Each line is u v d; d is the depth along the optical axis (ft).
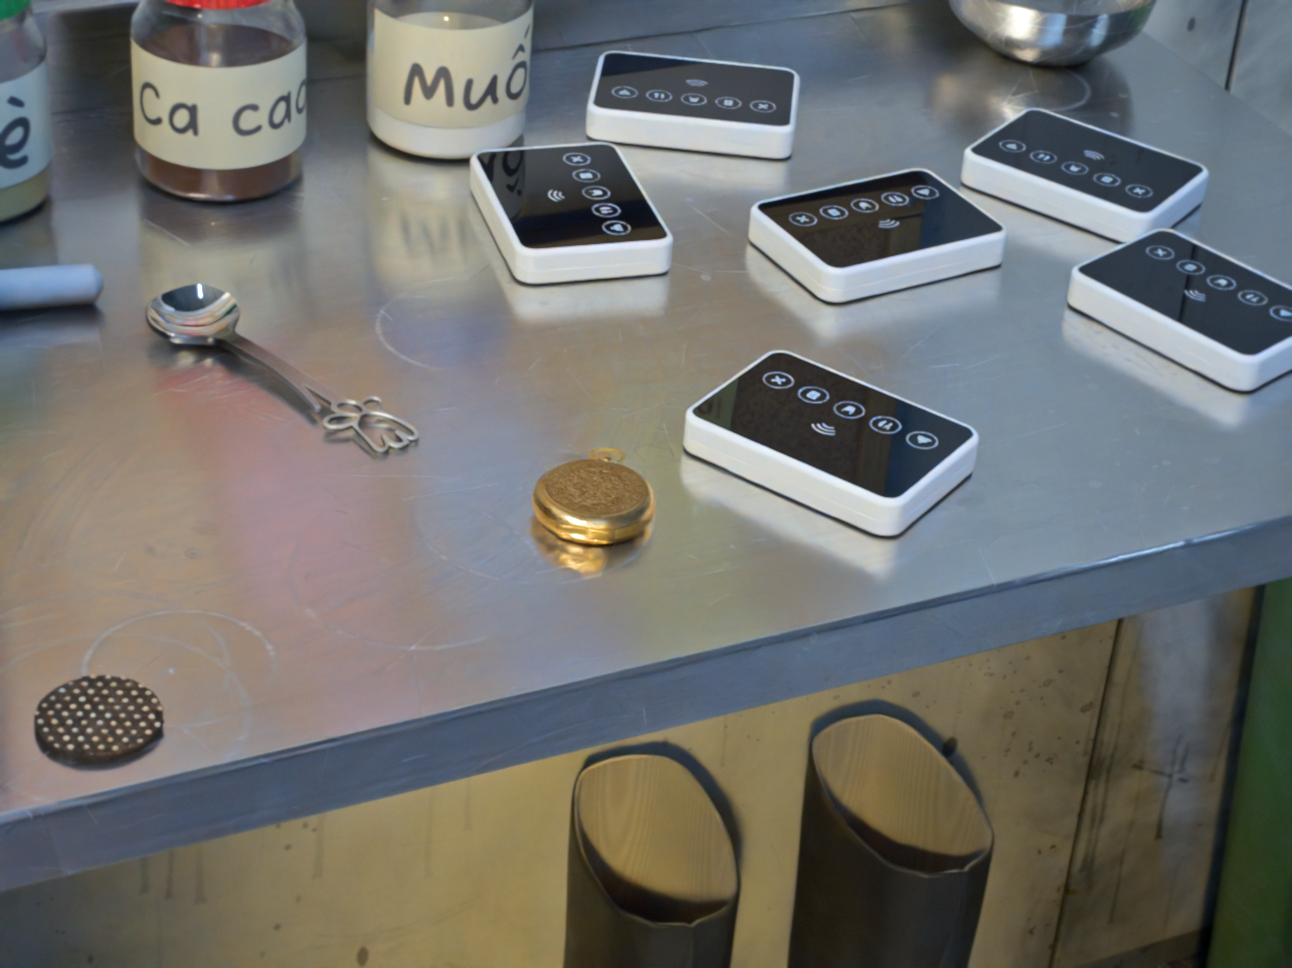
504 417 3.373
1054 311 3.706
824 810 5.047
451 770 2.908
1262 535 3.300
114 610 2.977
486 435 3.335
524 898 5.369
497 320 3.576
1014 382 3.536
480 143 3.943
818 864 5.119
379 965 5.287
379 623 2.992
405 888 5.209
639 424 3.382
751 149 4.031
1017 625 3.188
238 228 3.739
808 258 3.685
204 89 3.685
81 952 4.931
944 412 3.459
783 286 3.711
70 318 3.501
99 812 2.725
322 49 4.131
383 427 3.333
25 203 3.700
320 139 3.988
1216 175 4.103
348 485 3.219
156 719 2.803
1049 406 3.491
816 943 5.198
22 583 3.007
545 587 3.072
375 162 3.938
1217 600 5.835
